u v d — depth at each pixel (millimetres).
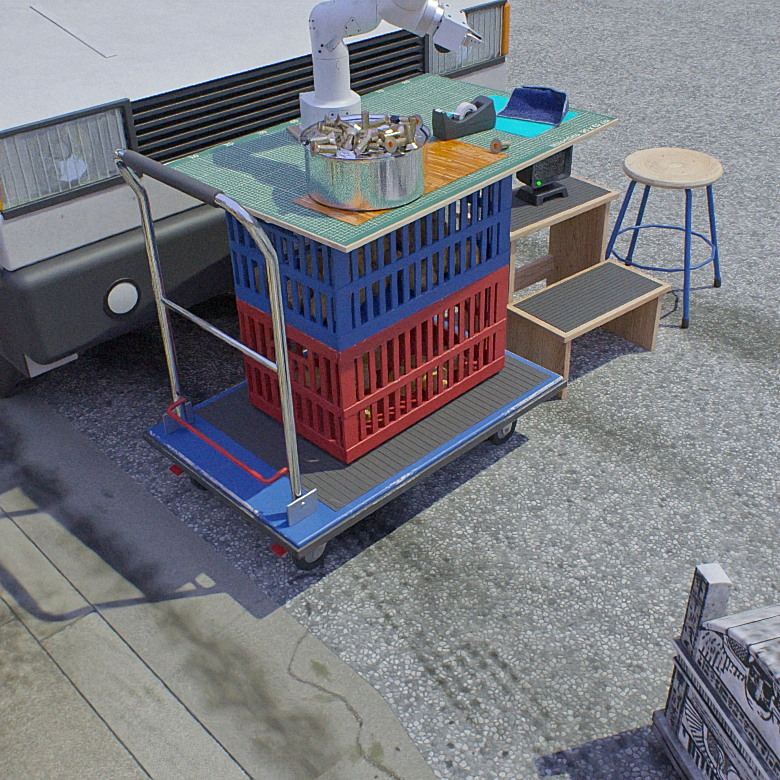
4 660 2048
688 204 2949
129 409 2799
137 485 2514
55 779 1810
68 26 2417
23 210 2156
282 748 1851
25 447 2663
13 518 2421
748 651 1495
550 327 2687
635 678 1963
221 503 2446
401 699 1937
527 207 2810
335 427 2209
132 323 2414
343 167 1854
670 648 2024
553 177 2825
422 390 2471
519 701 1925
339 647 2051
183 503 2450
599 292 2839
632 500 2411
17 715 1932
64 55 2298
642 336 2980
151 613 2146
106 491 2498
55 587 2220
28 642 2087
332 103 2187
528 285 3129
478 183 2008
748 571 2200
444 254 2231
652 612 2107
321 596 2173
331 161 1857
